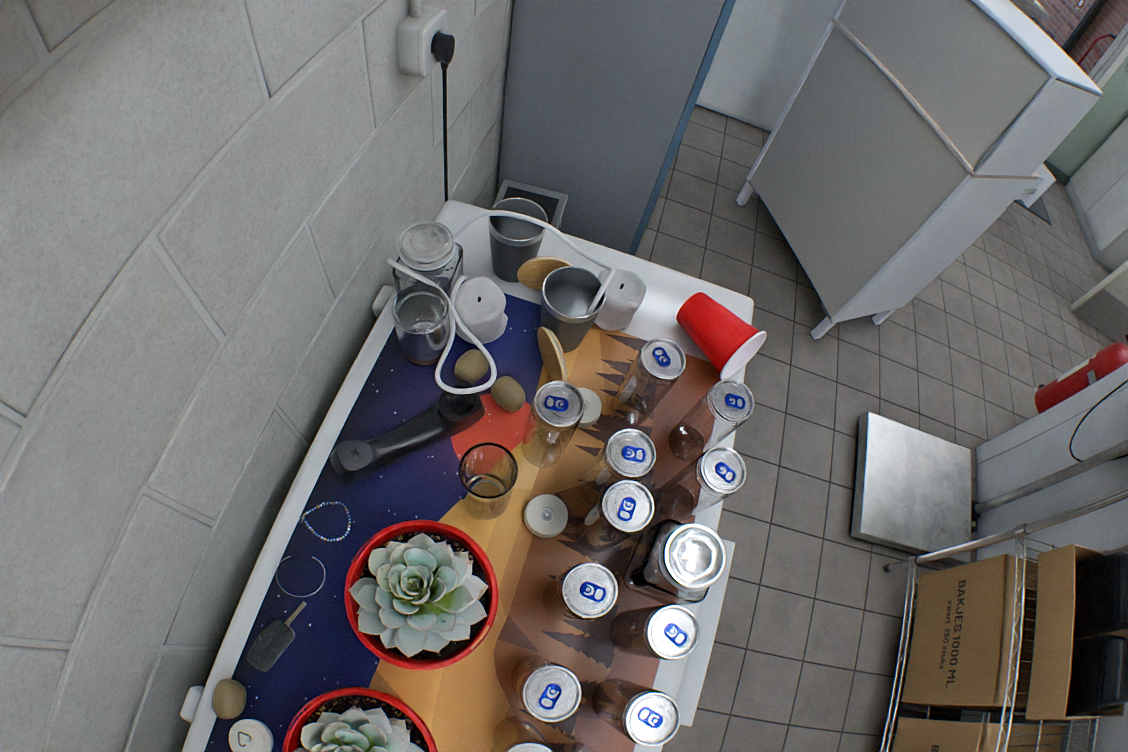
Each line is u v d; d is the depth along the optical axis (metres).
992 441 1.729
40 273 0.308
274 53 0.485
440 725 0.557
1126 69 2.058
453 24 0.888
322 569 0.625
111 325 0.404
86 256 0.351
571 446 0.740
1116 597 0.762
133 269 0.413
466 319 0.737
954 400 1.908
